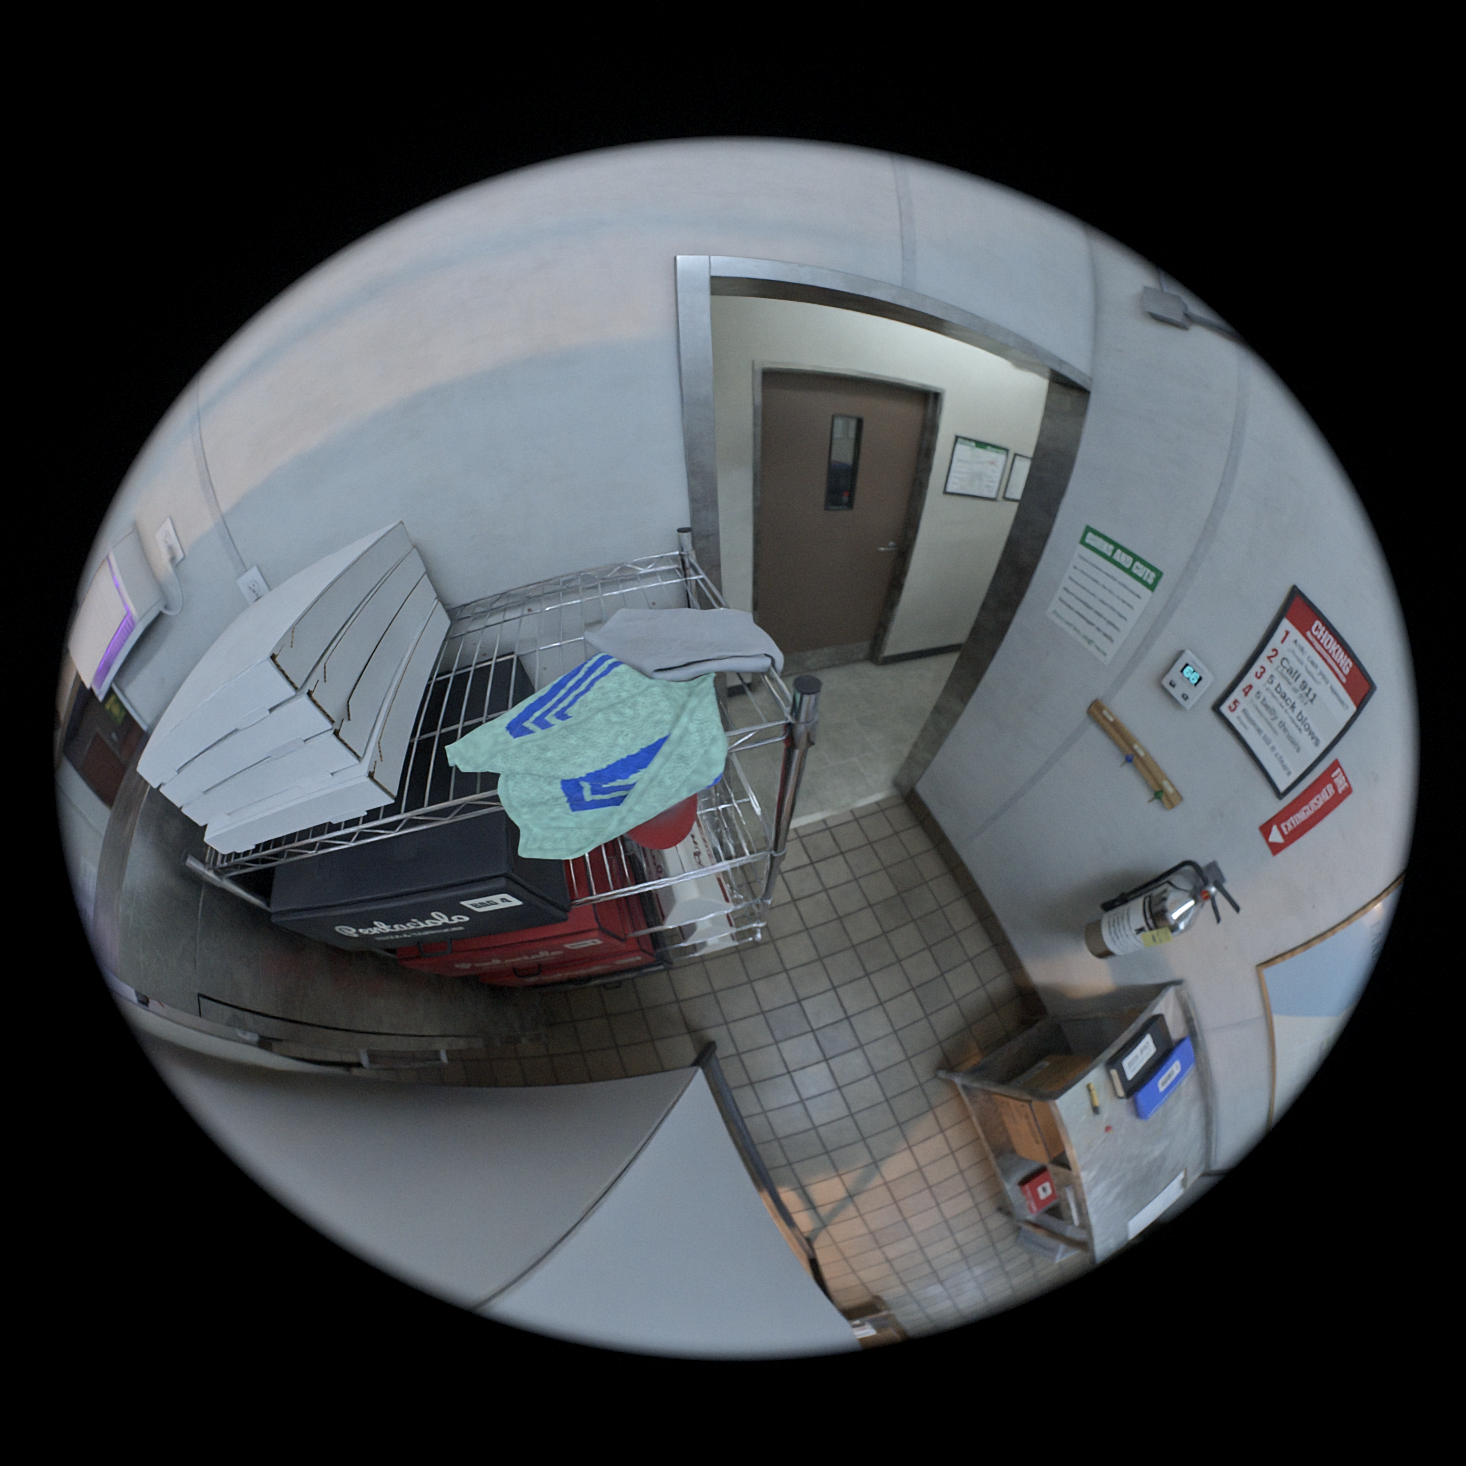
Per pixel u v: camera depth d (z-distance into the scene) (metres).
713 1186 0.319
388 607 0.353
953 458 1.542
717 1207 0.268
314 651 0.224
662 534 0.626
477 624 0.635
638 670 0.397
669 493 0.566
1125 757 0.793
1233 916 0.439
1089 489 0.624
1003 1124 0.787
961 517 1.897
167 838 0.168
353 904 0.361
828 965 1.548
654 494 0.560
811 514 1.783
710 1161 0.387
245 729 0.188
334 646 0.254
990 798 1.443
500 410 0.356
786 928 1.668
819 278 0.256
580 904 0.613
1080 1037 0.946
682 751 0.337
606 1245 0.082
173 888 0.151
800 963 1.560
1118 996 0.809
